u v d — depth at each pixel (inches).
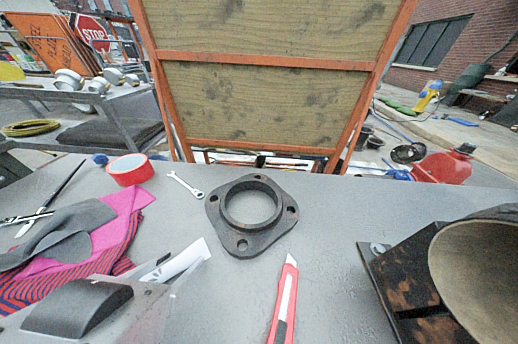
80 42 85.75
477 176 73.05
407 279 7.93
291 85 31.24
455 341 5.88
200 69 30.64
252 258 10.58
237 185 14.56
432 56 226.49
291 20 24.87
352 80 29.78
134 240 11.32
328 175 18.24
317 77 29.92
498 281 6.10
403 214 14.20
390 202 15.30
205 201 13.52
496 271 6.21
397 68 281.98
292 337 7.38
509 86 147.64
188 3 24.53
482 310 5.53
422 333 7.03
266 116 36.07
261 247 10.59
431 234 7.00
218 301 8.81
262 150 42.78
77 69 95.73
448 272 6.22
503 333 5.01
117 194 13.98
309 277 9.94
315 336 7.89
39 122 52.93
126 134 38.31
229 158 77.01
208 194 14.17
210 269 10.06
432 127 123.19
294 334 7.91
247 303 8.80
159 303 5.38
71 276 9.00
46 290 8.38
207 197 13.88
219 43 27.62
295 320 8.33
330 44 26.47
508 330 5.09
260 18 25.01
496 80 156.51
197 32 26.84
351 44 26.24
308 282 9.72
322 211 14.09
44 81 43.94
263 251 10.81
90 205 12.44
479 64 158.81
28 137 46.96
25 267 9.55
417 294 7.39
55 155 72.18
